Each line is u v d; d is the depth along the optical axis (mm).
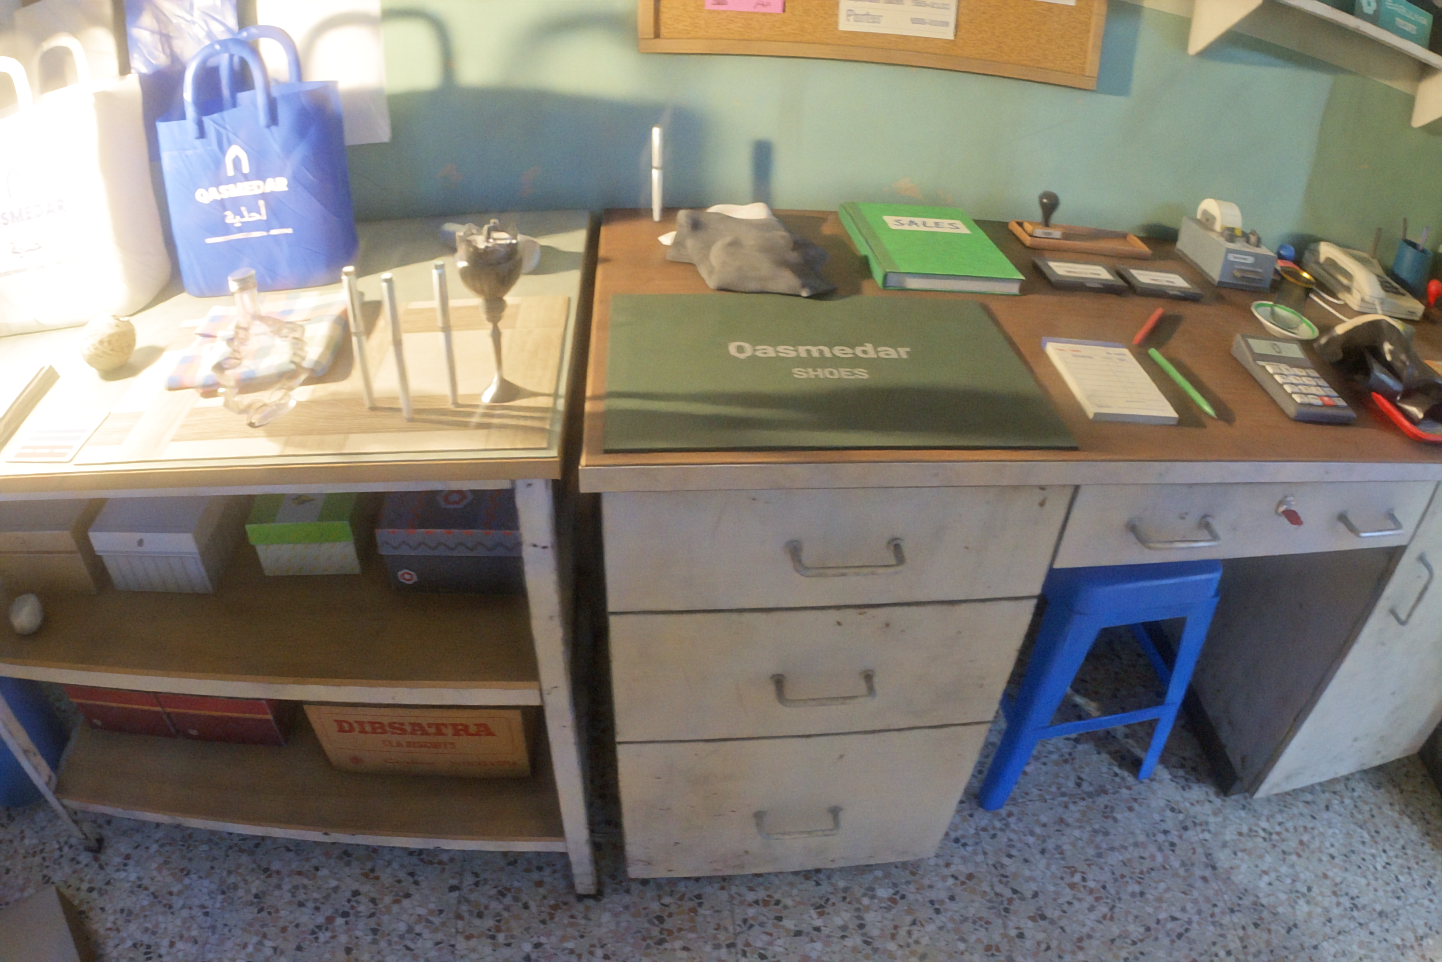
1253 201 1235
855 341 900
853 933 1182
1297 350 923
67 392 815
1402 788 1299
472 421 767
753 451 745
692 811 1067
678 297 969
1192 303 1068
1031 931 1169
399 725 1106
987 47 1080
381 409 780
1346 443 807
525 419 770
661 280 1014
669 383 821
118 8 931
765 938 1176
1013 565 854
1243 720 1279
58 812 1090
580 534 1498
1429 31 886
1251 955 1084
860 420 781
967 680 954
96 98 791
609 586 833
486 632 982
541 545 817
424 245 1104
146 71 957
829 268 1060
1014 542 836
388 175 1155
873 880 1254
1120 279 1069
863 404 803
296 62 923
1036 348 920
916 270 1010
